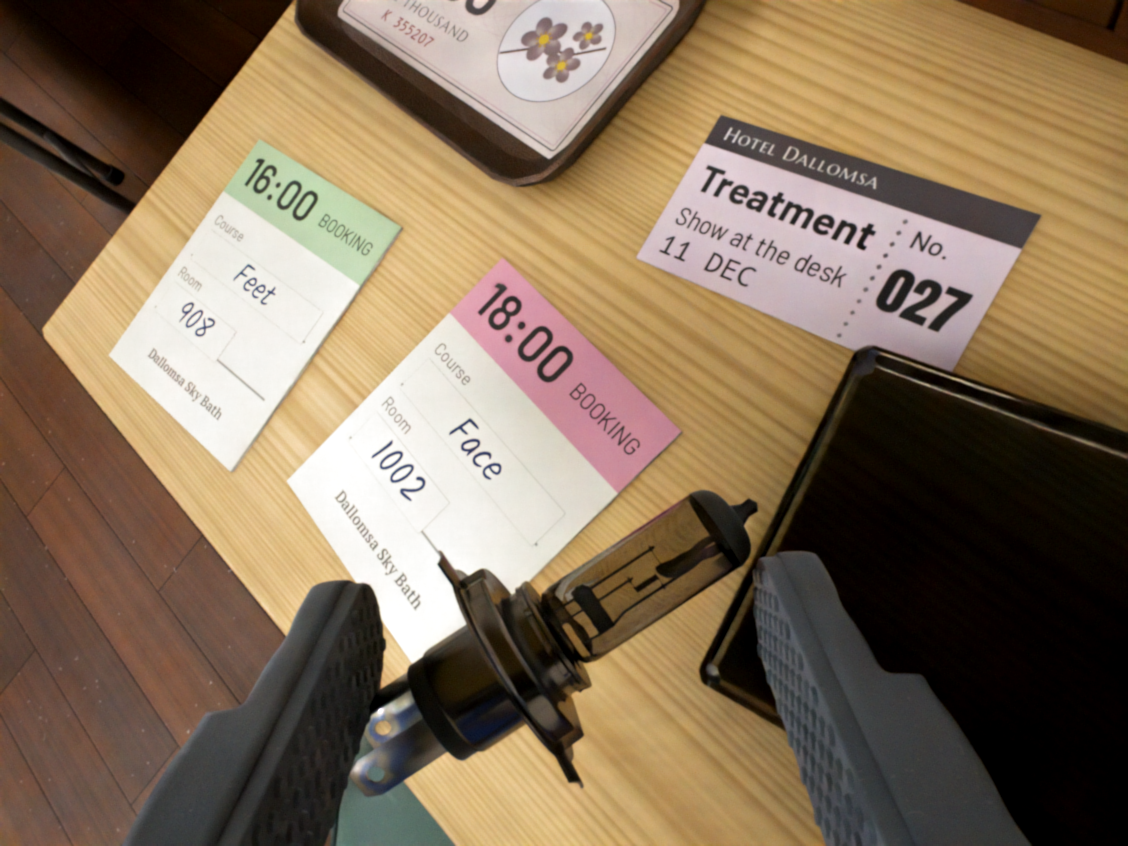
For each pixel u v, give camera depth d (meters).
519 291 0.308
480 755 0.270
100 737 1.316
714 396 0.272
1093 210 0.244
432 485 0.301
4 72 1.901
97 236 1.631
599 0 0.324
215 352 0.357
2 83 1.893
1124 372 0.230
